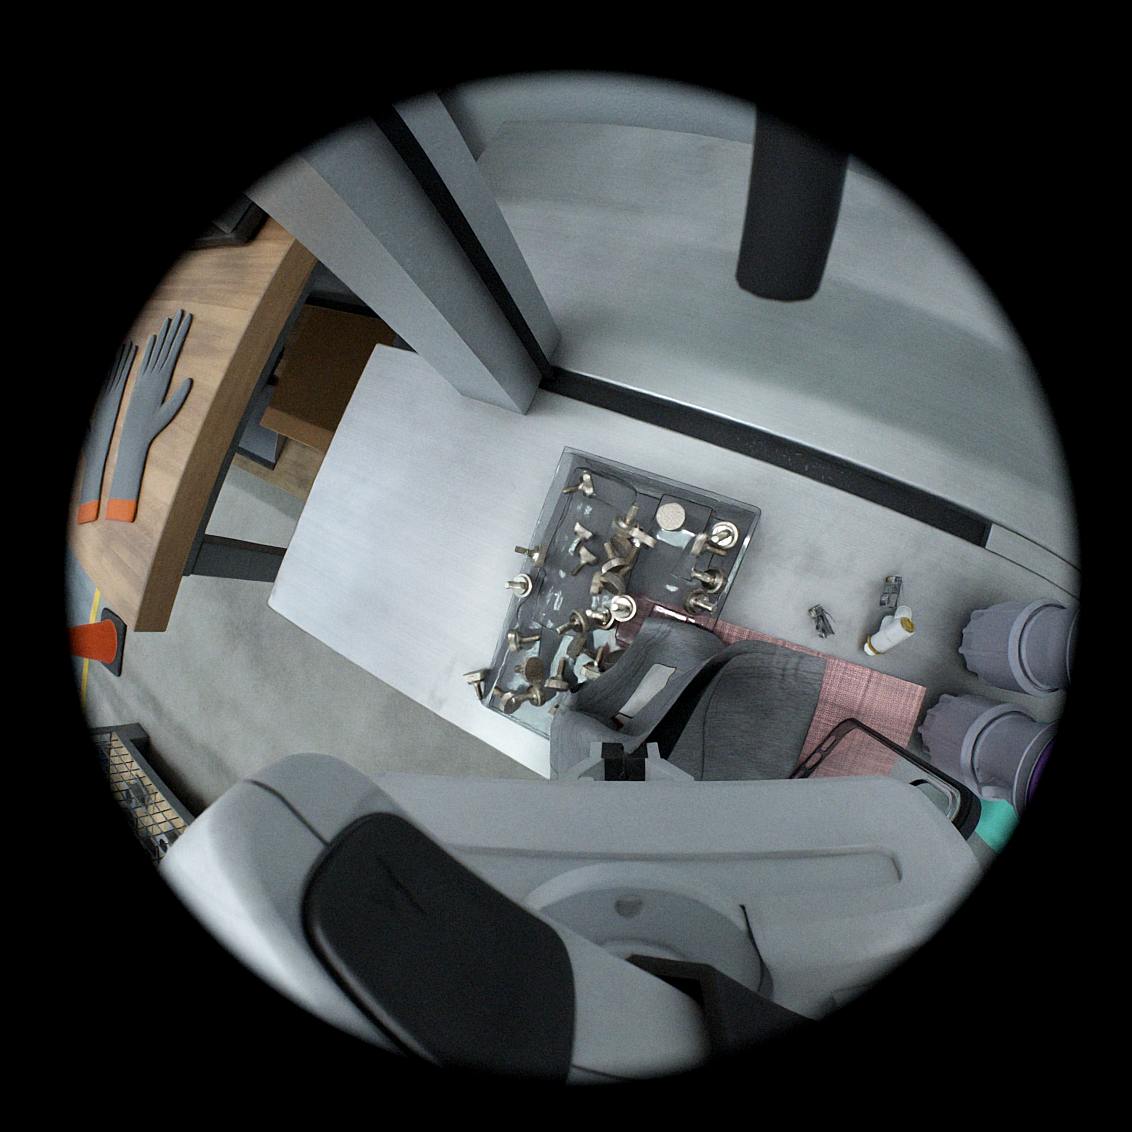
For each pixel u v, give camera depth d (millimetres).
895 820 116
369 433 429
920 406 307
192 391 400
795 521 324
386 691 1307
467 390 383
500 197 420
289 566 441
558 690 336
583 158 400
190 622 1563
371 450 427
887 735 293
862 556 310
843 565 313
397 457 418
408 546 406
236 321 392
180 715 1545
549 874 111
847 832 115
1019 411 285
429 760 1252
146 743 1586
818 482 322
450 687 382
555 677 331
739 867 109
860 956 76
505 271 282
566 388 393
